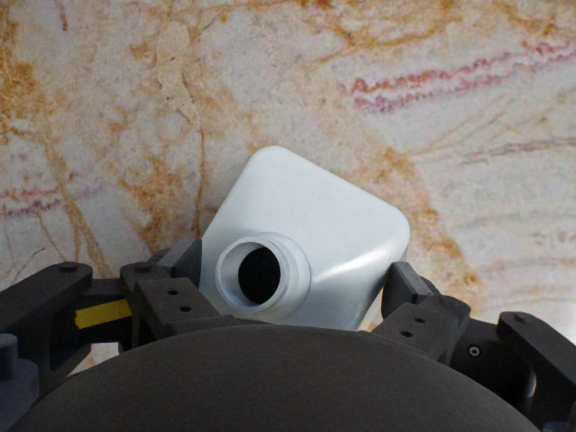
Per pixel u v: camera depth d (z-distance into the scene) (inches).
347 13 14.76
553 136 12.54
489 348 4.57
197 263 6.47
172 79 16.11
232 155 15.00
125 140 16.20
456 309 4.72
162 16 16.67
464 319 4.48
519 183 12.57
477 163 12.94
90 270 4.76
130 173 15.92
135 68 16.61
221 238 6.84
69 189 16.49
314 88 14.63
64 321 4.60
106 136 16.45
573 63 12.71
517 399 4.55
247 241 5.69
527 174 12.55
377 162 13.70
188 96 15.82
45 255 16.29
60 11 18.02
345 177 13.88
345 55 14.54
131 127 16.23
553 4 13.11
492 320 12.18
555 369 3.69
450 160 13.15
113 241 15.65
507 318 4.62
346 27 14.69
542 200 12.34
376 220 6.42
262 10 15.61
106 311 4.69
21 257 16.56
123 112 16.42
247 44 15.54
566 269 11.92
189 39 16.20
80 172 16.49
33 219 16.69
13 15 18.66
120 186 15.94
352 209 6.54
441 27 13.87
